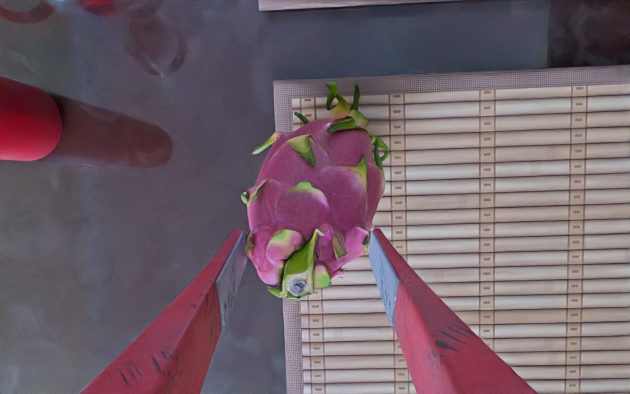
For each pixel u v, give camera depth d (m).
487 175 0.217
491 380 0.064
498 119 0.214
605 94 0.211
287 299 0.228
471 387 0.063
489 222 0.220
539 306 0.223
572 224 0.218
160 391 0.064
